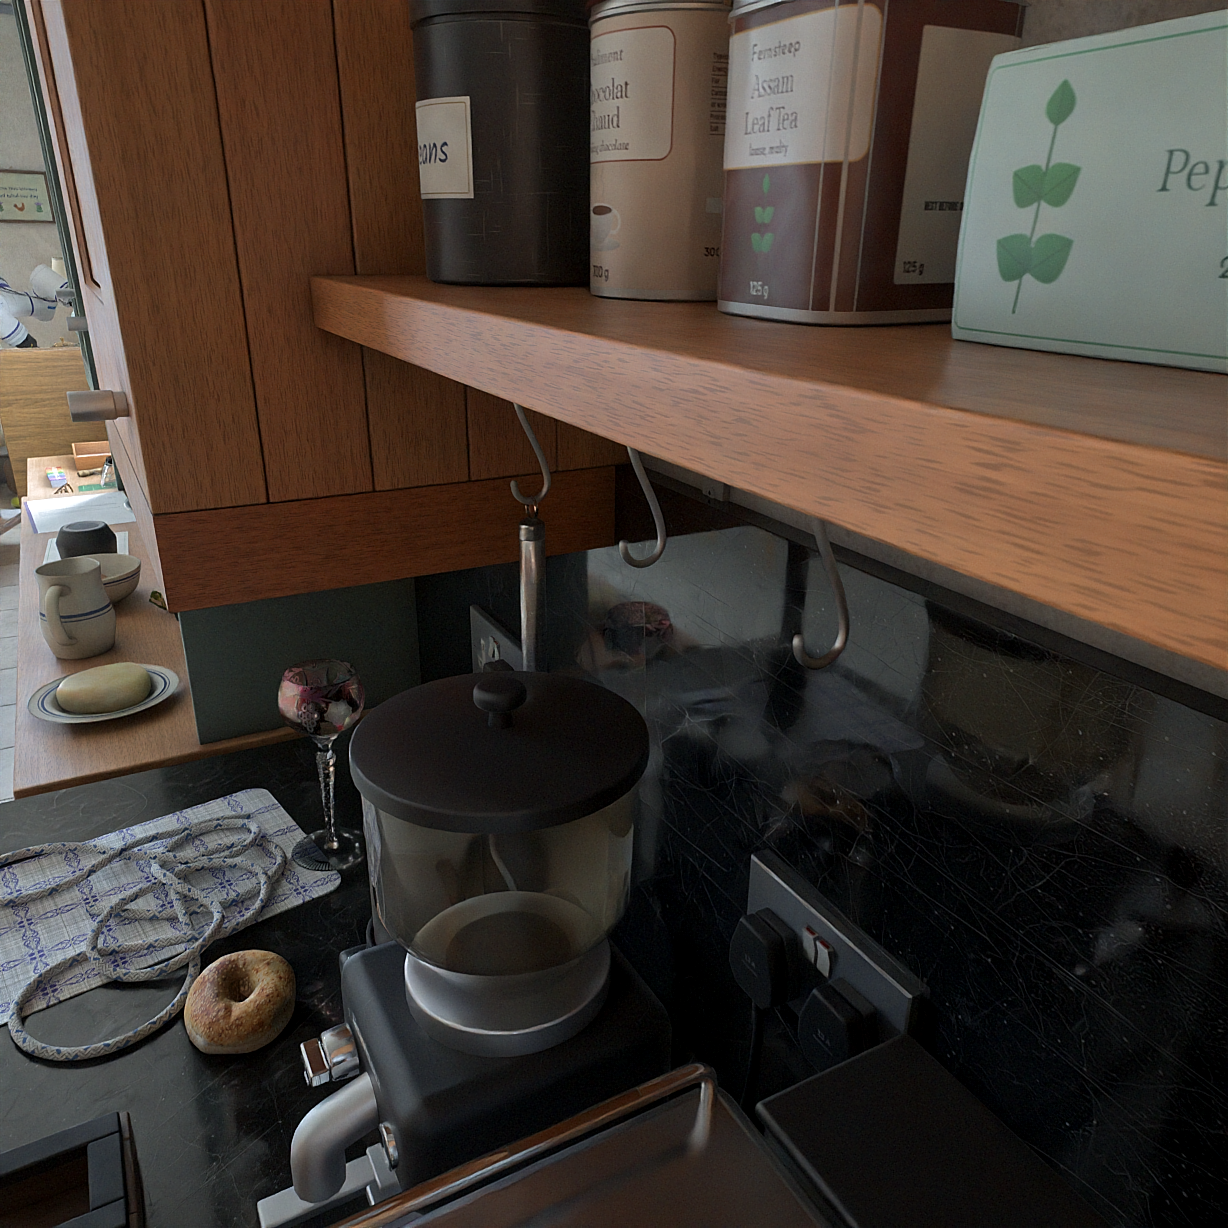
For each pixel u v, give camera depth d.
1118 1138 0.441
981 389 0.199
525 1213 0.296
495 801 0.426
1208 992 0.391
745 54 0.330
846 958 0.580
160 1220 0.664
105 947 0.891
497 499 0.708
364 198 0.600
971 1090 0.518
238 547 0.632
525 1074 0.485
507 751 0.460
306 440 0.630
